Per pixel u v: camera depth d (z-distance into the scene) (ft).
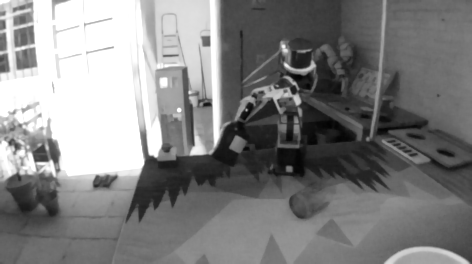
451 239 1.667
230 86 9.085
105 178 8.365
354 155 3.348
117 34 7.703
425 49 5.224
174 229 2.077
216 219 2.210
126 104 8.519
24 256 4.702
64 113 7.971
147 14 13.459
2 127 5.468
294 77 1.995
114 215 6.725
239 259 1.770
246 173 2.979
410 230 1.886
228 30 8.429
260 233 2.032
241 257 1.789
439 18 4.583
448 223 1.863
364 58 7.816
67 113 7.983
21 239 5.229
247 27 8.489
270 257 1.780
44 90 7.988
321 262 1.698
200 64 17.822
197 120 14.815
